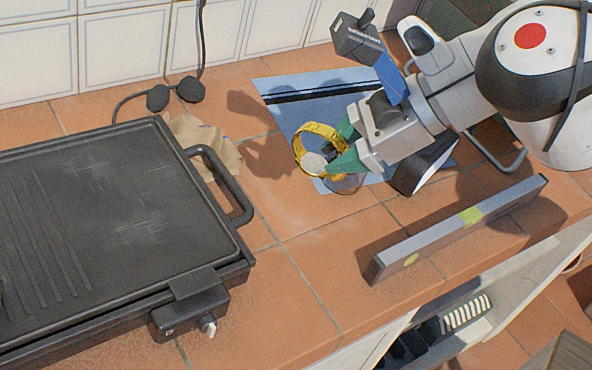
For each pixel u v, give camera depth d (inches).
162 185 32.35
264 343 30.46
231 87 42.83
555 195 43.18
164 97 39.02
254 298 32.03
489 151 44.15
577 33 17.81
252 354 29.92
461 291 54.85
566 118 18.62
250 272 33.04
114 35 37.09
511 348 76.12
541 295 83.00
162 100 38.87
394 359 67.10
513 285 68.82
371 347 38.28
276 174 38.29
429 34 23.99
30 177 30.74
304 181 38.45
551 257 63.53
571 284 85.62
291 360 30.28
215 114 40.63
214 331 28.62
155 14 37.62
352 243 36.02
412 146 25.52
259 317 31.36
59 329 26.02
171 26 39.01
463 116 24.11
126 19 36.71
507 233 39.56
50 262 27.88
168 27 38.94
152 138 34.42
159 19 38.07
